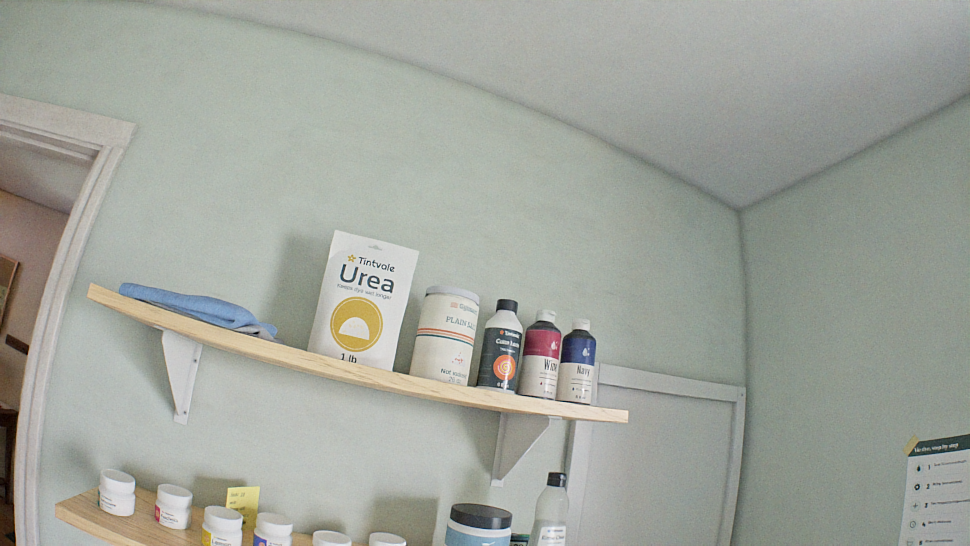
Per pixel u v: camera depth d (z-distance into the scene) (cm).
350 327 55.3
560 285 84.5
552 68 81.3
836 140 77.9
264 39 73.4
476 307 62.5
